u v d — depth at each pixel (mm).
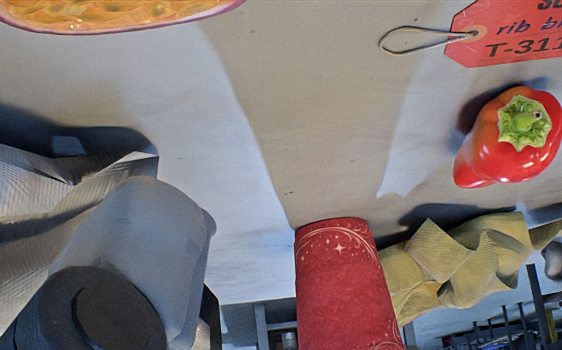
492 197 428
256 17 212
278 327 4746
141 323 58
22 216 291
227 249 461
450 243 411
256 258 493
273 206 387
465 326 8093
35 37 204
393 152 333
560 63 265
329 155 327
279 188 361
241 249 465
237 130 288
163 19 151
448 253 414
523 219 449
